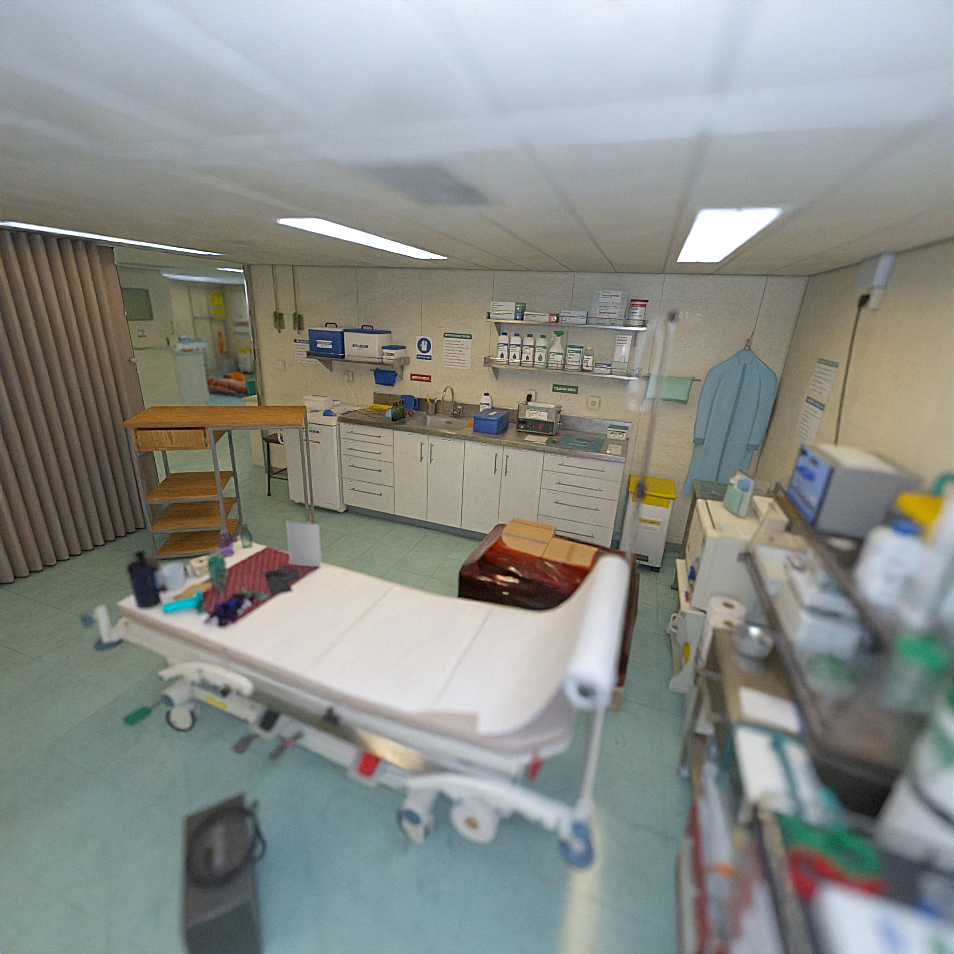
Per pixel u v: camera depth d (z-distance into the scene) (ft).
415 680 4.918
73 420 10.040
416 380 13.186
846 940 2.142
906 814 3.061
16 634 8.144
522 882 4.971
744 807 3.431
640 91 2.056
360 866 5.038
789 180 3.236
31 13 1.737
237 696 6.048
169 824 5.354
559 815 4.105
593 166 3.119
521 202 4.238
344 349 12.987
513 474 11.084
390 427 11.792
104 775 5.859
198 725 6.580
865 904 2.269
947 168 2.878
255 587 6.453
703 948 3.475
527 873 5.051
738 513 7.430
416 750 4.621
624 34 1.651
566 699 4.554
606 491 10.427
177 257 13.114
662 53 1.757
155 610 5.911
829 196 3.588
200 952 3.887
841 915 2.228
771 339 10.007
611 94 2.096
